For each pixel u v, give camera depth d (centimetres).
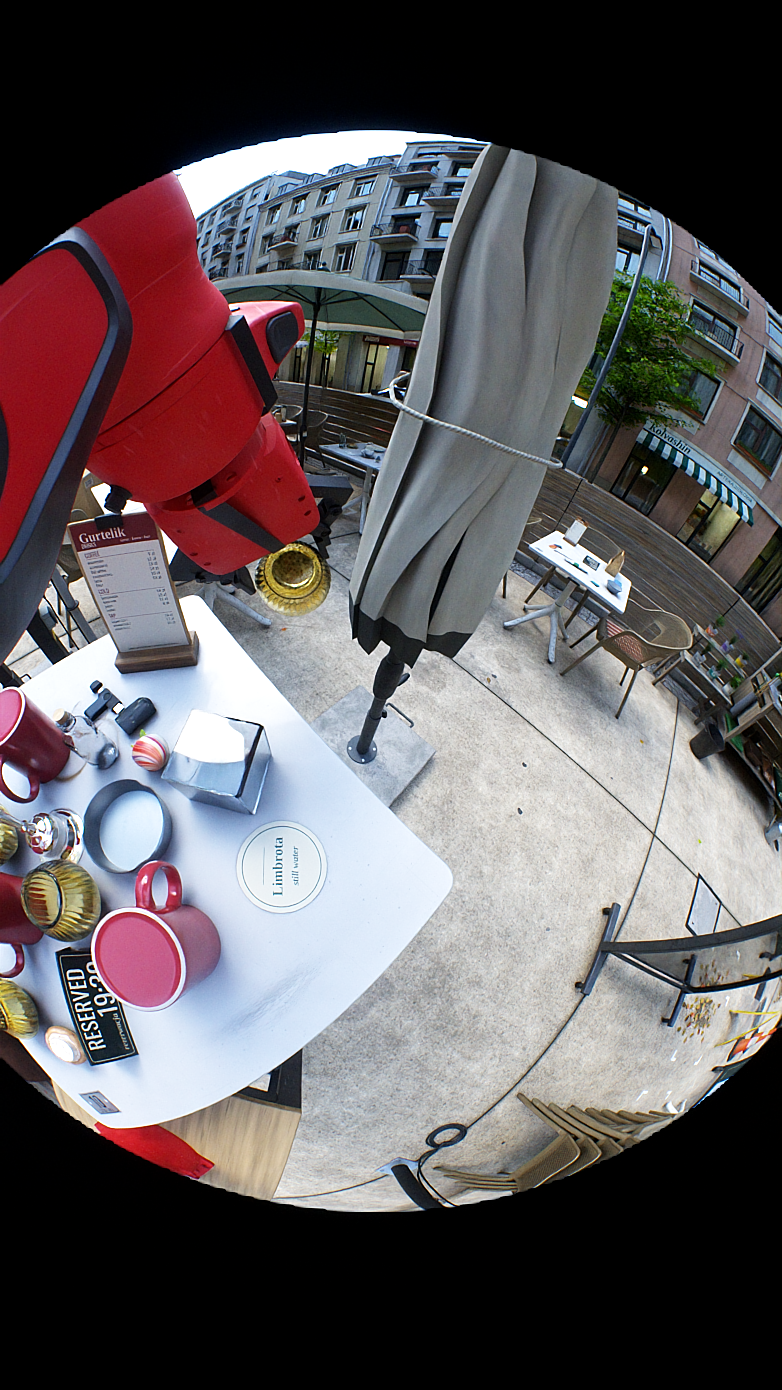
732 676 206.9
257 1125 11.5
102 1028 10.1
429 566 49.4
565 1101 42.8
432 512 43.2
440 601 57.0
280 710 38.4
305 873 27.2
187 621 44.6
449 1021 79.7
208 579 23.8
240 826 28.9
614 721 199.3
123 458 7.6
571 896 118.3
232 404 8.8
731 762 199.8
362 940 24.2
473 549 48.7
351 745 142.7
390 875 28.7
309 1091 53.0
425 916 26.5
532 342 23.7
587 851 134.3
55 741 25.4
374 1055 68.0
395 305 202.9
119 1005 13.7
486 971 94.5
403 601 58.1
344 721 150.8
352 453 242.5
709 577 191.6
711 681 193.3
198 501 12.5
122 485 9.2
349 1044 70.2
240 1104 13.8
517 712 186.6
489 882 120.2
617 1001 80.0
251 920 23.4
